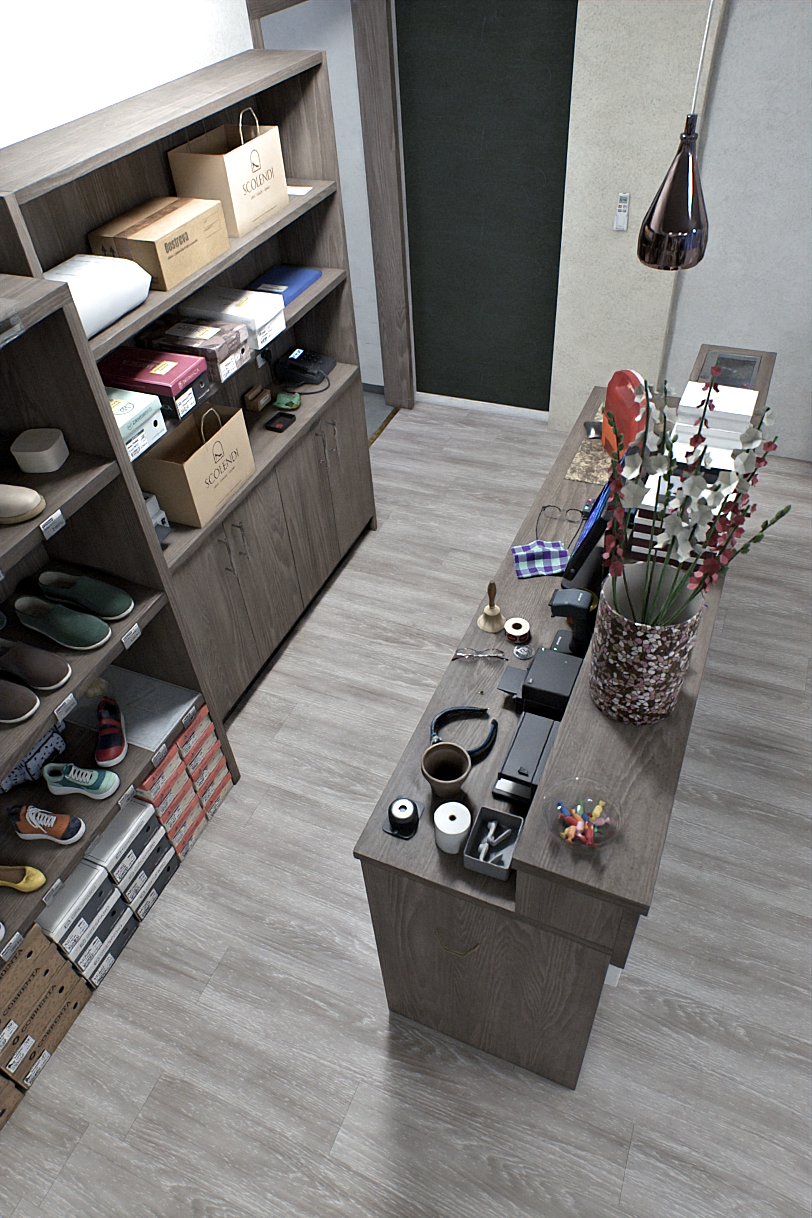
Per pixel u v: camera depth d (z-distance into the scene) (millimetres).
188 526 2734
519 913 1681
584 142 3649
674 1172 2093
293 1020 2427
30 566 2441
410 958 2090
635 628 1549
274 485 3088
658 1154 2122
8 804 2416
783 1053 2272
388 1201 2089
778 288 3800
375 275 4468
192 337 2597
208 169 2514
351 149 4187
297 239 3214
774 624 3455
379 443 4705
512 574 2448
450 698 2112
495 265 4279
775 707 3140
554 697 1956
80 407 1978
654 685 1640
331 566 3728
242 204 2601
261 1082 2310
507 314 4429
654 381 4247
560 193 3917
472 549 3953
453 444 4643
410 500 4281
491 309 4448
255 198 2656
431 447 4637
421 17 3667
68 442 2087
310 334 3485
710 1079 2238
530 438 4631
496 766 1950
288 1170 2152
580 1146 2146
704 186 3649
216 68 2626
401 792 1915
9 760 1962
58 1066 2378
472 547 3964
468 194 4096
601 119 3562
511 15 3524
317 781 3032
